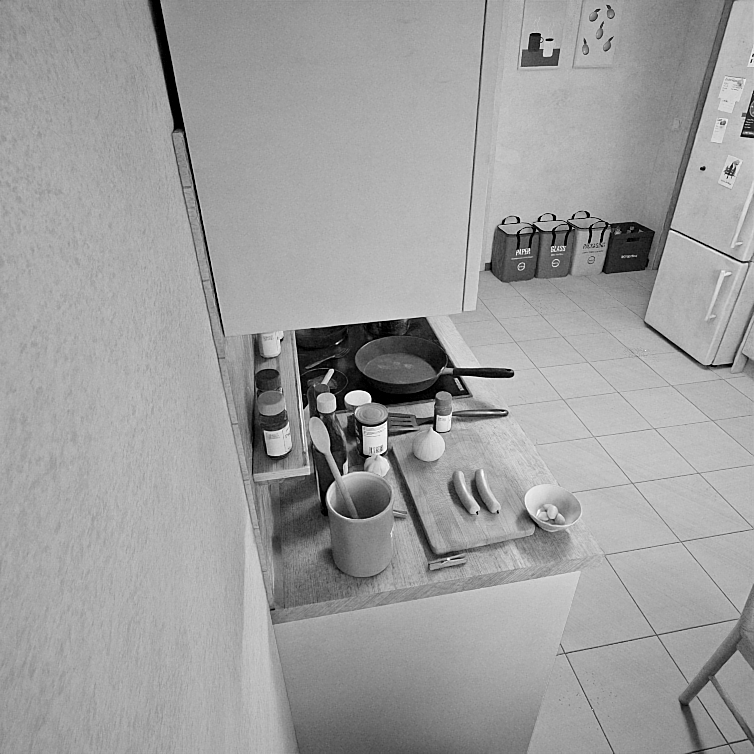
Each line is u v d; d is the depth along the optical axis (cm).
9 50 20.2
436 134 56.4
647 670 169.7
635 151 423.8
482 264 451.1
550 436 268.3
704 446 259.7
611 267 441.6
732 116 274.6
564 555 98.8
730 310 294.7
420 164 57.7
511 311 388.3
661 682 166.5
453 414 132.8
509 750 138.4
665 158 419.3
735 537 213.1
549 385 306.8
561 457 255.0
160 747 28.3
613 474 244.6
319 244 60.4
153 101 44.5
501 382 310.3
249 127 52.9
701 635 179.1
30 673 17.0
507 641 109.4
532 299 404.9
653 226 441.7
